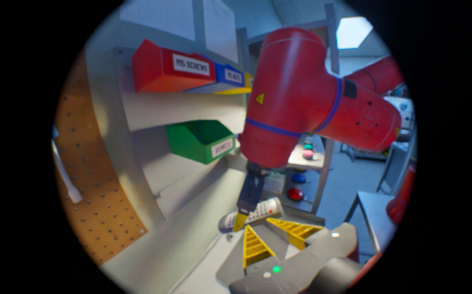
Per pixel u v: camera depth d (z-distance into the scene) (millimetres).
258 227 533
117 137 198
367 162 2302
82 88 123
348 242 76
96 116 162
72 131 121
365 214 467
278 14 1174
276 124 147
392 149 1169
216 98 423
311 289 51
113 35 151
